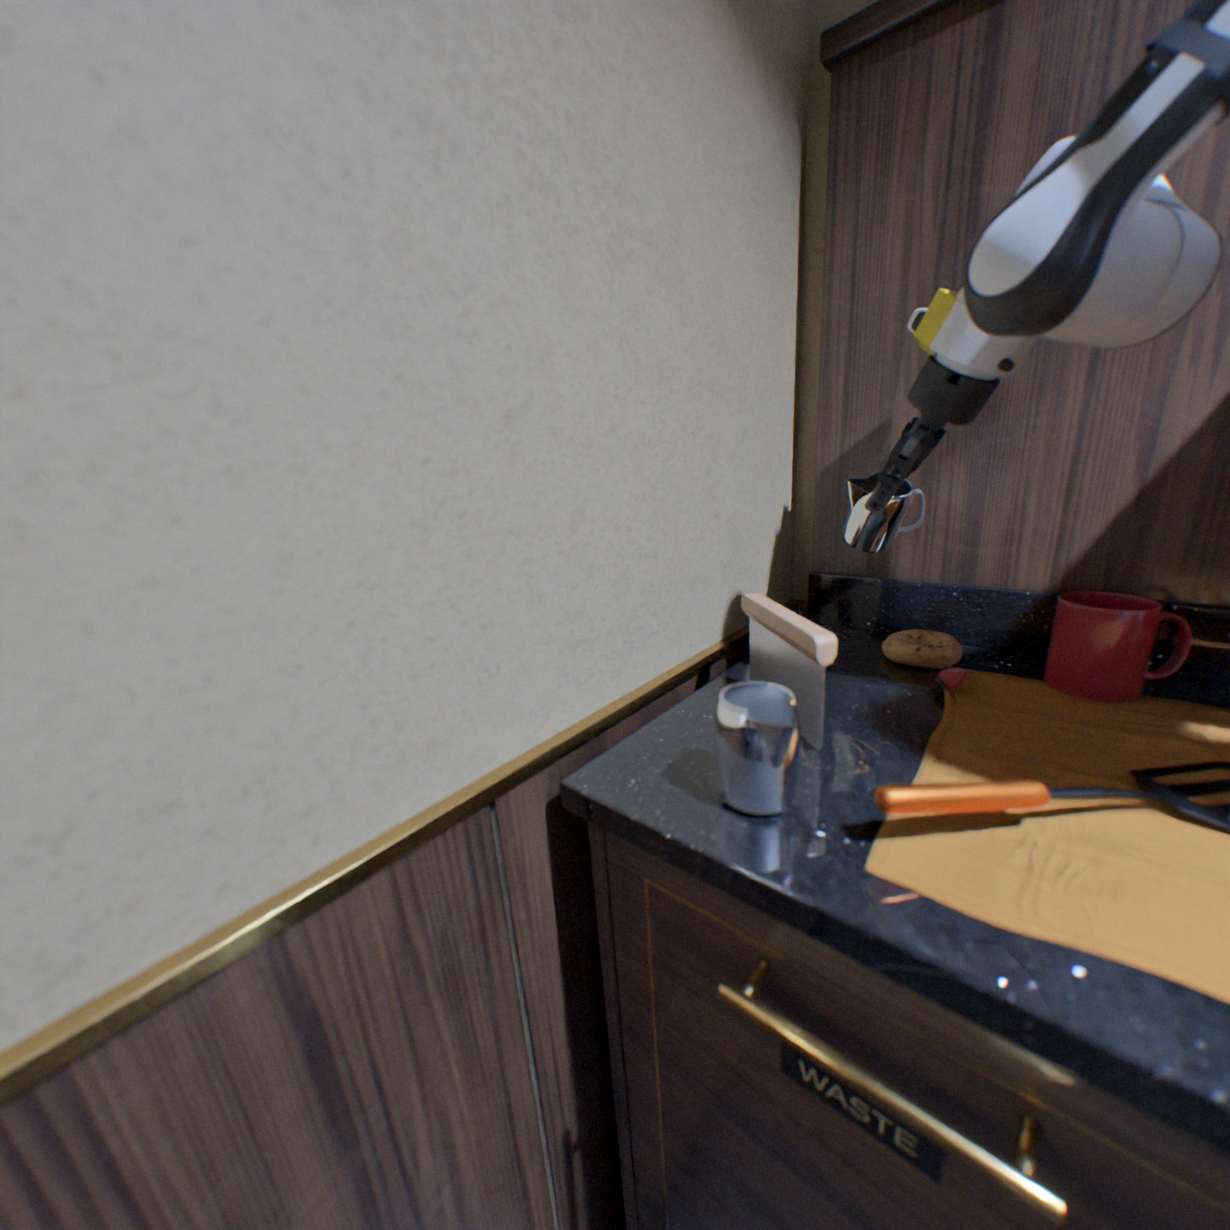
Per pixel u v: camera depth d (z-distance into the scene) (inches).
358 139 12.70
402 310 14.02
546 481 18.53
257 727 12.81
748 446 28.86
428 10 13.48
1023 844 14.59
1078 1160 11.51
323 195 12.31
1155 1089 9.47
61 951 10.71
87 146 9.49
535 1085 22.21
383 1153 16.61
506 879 19.07
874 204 26.49
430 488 15.31
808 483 33.66
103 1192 11.33
